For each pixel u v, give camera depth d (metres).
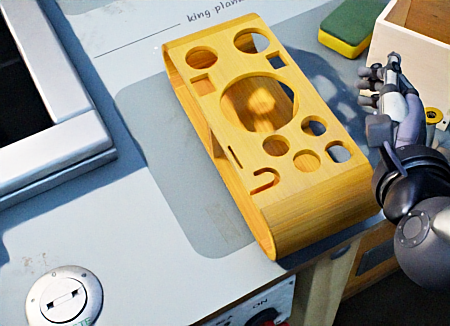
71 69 0.750
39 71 0.750
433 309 1.406
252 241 0.647
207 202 0.679
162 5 0.884
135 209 0.678
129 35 0.849
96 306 0.607
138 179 0.702
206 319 0.609
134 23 0.863
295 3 0.874
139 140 0.736
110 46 0.837
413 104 0.508
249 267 0.630
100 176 0.707
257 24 0.728
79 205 0.684
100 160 0.704
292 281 0.753
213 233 0.655
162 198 0.685
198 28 0.851
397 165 0.402
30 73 0.752
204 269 0.631
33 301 0.612
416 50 0.656
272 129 0.723
